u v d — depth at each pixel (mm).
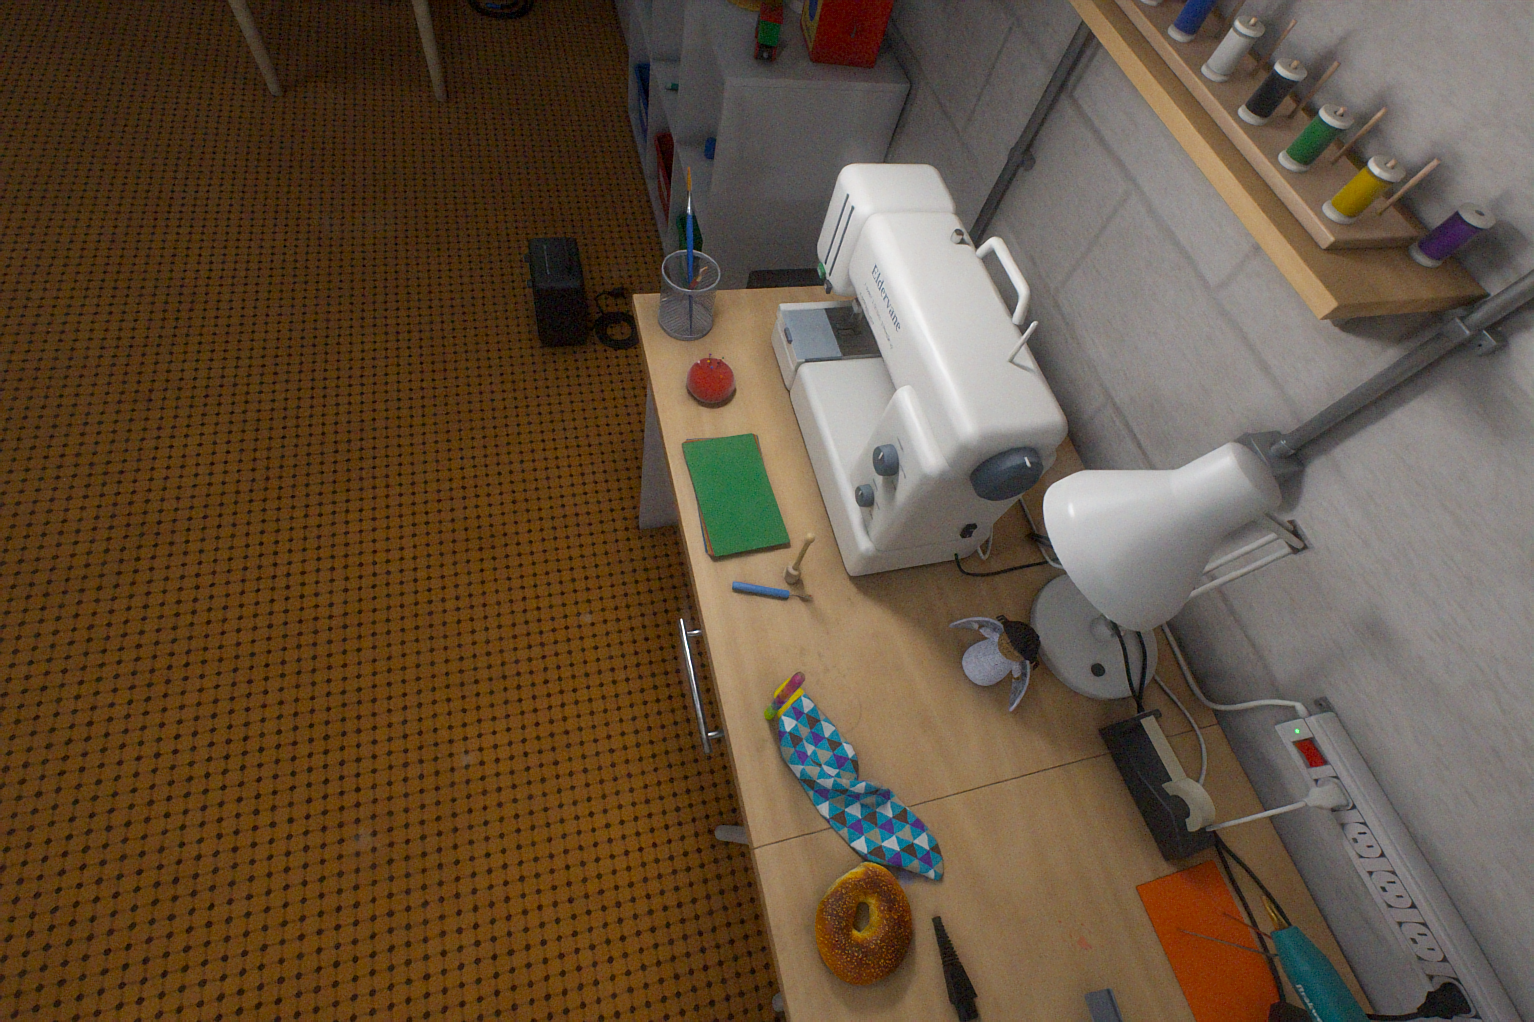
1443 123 616
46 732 1275
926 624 866
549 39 2568
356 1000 1169
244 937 1184
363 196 2034
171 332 1710
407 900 1245
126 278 1761
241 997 1147
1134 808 800
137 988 1132
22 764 1247
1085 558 502
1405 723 705
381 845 1278
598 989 1232
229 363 1697
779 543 873
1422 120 630
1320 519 755
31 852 1191
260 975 1164
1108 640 869
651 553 1650
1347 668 750
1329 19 689
